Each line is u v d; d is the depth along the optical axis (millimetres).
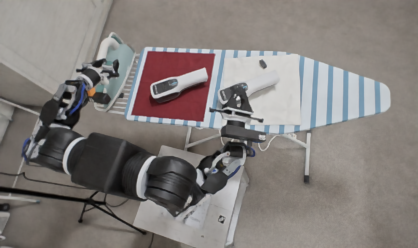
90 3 2217
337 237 1567
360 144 1711
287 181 1714
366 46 1918
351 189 1636
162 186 579
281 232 1626
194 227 1255
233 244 1631
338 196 1636
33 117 2222
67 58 2034
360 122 1755
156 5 2384
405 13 1948
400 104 1747
